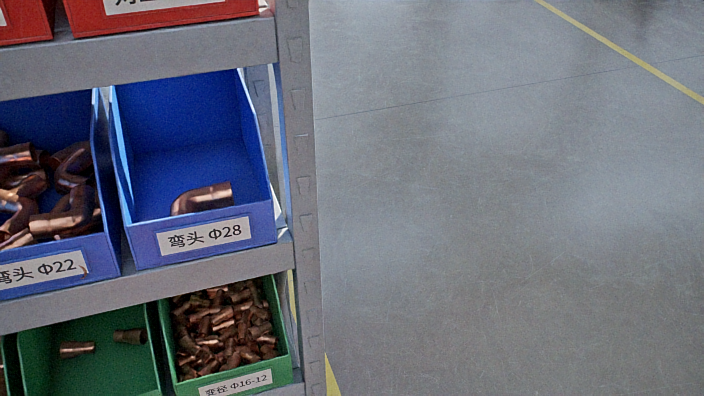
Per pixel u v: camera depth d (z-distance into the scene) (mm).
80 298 634
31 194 690
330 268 1917
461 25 3497
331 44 3286
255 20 524
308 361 810
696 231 2059
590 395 1551
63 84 503
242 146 826
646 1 3806
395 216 2122
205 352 837
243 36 528
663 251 1980
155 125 796
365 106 2744
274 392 829
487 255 1965
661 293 1832
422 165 2371
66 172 705
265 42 538
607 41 3315
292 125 593
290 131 596
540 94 2834
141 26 498
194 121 809
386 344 1680
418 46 3264
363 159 2405
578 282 1869
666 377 1594
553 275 1893
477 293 1832
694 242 2014
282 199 2200
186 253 648
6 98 495
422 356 1648
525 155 2427
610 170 2344
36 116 739
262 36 534
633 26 3484
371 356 1648
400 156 2421
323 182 2282
